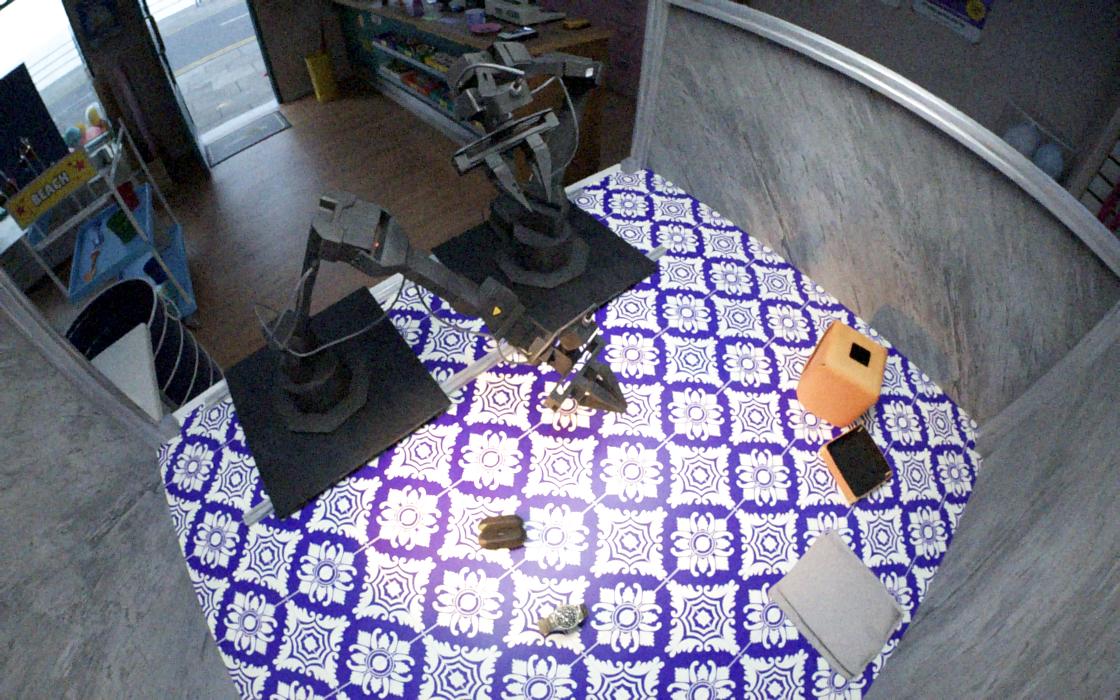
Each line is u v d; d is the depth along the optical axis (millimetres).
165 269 1683
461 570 676
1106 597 211
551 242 960
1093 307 480
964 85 1701
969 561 548
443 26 2046
